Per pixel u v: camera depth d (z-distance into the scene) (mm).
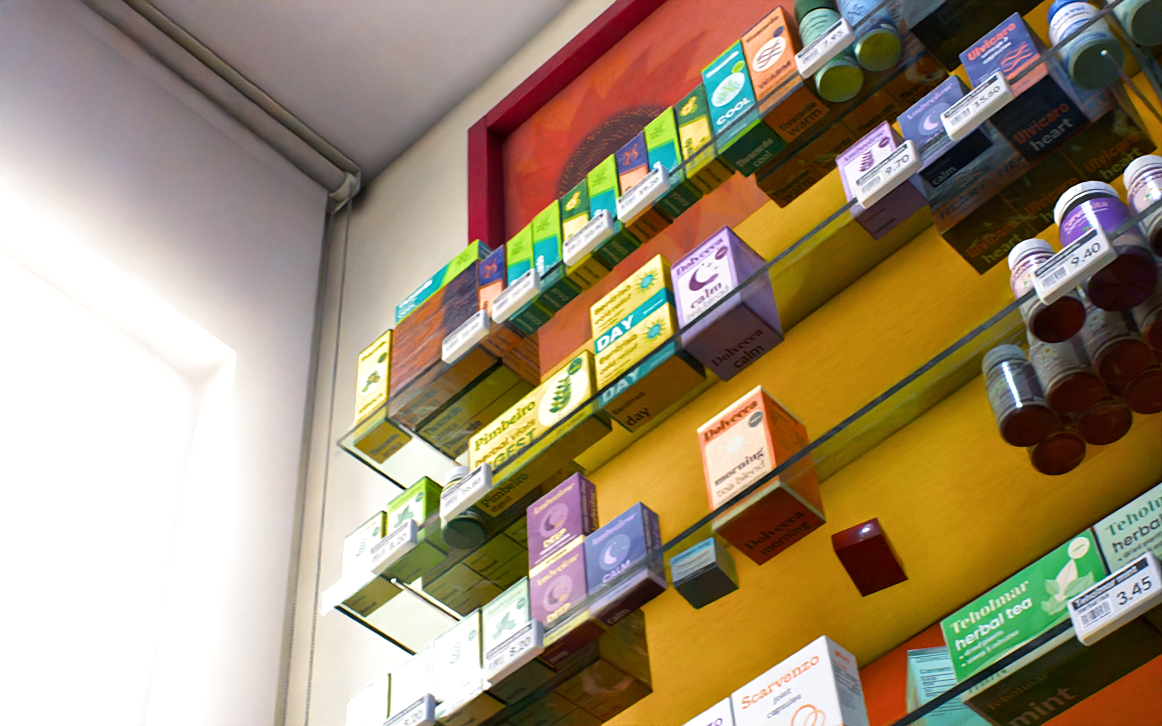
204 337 2581
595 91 2717
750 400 1559
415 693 1691
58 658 1990
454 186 2889
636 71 2653
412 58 3014
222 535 2347
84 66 2755
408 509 1900
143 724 2031
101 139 2674
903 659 1582
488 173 2751
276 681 2256
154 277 2572
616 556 1575
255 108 3012
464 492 1763
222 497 2395
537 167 2715
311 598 2452
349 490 2552
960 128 1502
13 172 2456
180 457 2375
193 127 2902
